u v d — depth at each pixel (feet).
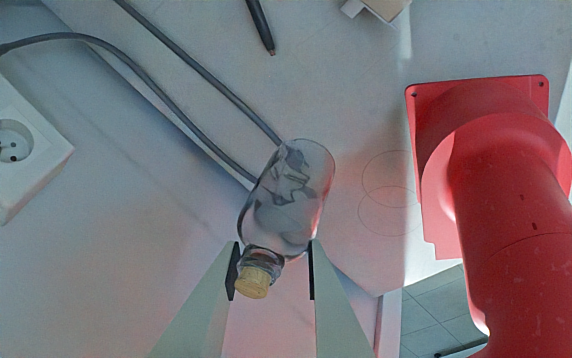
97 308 0.807
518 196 0.583
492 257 0.540
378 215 1.262
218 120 1.168
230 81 1.073
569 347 0.330
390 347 1.543
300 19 0.914
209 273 0.514
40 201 0.824
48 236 0.800
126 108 1.201
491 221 0.592
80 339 0.733
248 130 1.167
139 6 0.967
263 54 0.999
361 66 0.960
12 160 0.732
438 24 0.834
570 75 0.800
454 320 5.875
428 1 0.804
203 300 0.456
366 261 1.413
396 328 1.658
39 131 0.773
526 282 0.446
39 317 0.687
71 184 0.918
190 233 1.148
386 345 1.529
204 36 0.997
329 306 0.435
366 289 1.517
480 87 0.837
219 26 0.970
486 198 0.641
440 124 0.834
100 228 0.925
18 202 0.694
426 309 5.822
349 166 1.168
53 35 0.857
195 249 1.131
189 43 1.019
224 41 0.996
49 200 0.846
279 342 1.170
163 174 1.186
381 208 1.241
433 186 0.858
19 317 0.651
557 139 0.696
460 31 0.829
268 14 0.922
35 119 0.777
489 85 0.837
